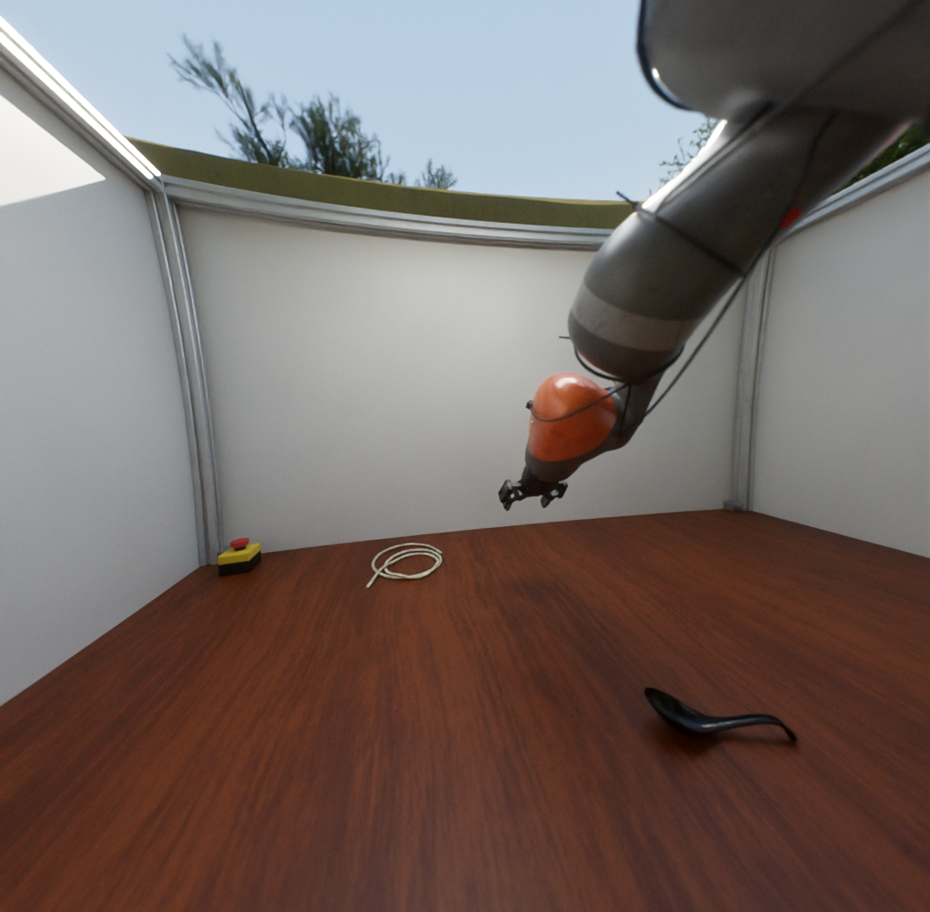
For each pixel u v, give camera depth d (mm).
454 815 346
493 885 305
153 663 578
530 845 326
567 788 365
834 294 1048
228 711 474
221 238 900
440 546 970
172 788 396
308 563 896
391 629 608
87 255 678
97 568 653
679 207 293
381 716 445
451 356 1039
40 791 419
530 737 413
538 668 511
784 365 1154
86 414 641
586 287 351
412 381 1022
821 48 171
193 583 831
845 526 1042
